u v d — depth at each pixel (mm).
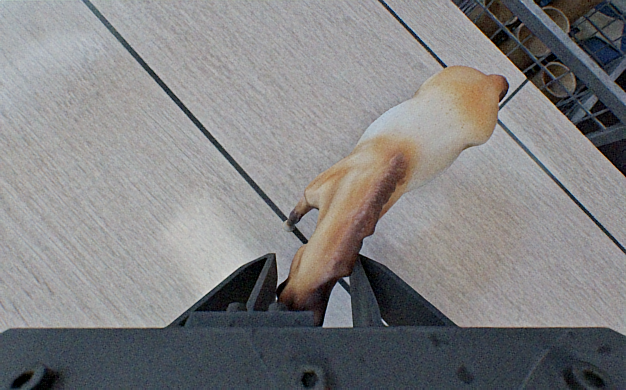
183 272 229
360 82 282
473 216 272
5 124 231
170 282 227
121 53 255
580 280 275
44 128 235
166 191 239
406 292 91
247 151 254
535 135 298
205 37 268
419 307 88
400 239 258
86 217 227
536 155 294
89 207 229
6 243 216
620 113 500
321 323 96
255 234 242
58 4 255
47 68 244
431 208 268
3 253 215
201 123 253
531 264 271
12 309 209
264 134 259
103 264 223
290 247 244
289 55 277
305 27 285
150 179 239
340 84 279
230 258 236
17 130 232
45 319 211
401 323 98
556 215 284
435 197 270
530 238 276
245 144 255
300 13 287
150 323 220
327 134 267
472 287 259
